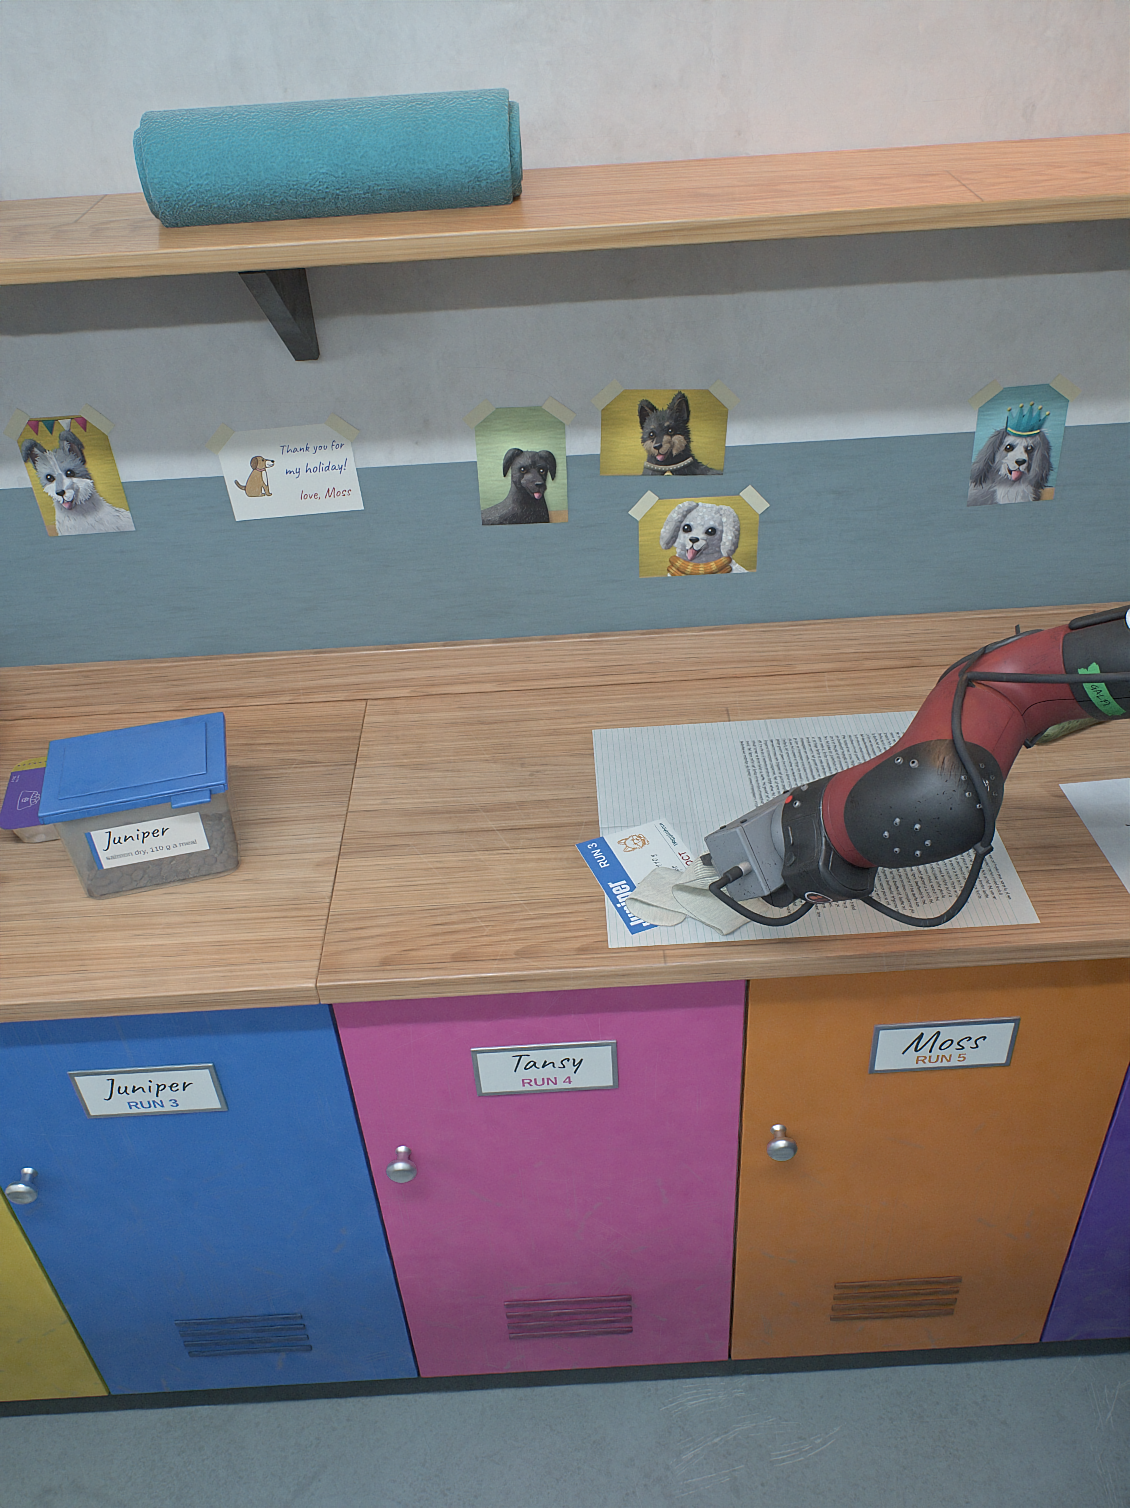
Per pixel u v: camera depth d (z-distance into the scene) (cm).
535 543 147.1
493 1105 134.5
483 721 152.2
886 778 96.2
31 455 138.7
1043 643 98.3
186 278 128.1
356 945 122.4
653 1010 126.4
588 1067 130.8
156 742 128.9
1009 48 118.2
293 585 149.4
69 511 142.7
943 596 153.1
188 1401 177.9
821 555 149.3
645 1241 150.5
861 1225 149.9
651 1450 169.4
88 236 109.5
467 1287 155.1
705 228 105.0
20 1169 138.4
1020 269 130.3
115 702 156.3
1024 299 132.1
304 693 156.4
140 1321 157.3
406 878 129.9
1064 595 153.6
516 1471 168.1
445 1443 171.5
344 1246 149.1
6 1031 125.2
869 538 148.1
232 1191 142.0
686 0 115.0
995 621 153.4
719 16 115.9
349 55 116.8
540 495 143.4
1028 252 129.3
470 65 117.6
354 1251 149.8
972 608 154.3
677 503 144.6
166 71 117.1
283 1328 158.7
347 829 136.8
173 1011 119.9
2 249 107.3
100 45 115.7
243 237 106.5
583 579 150.2
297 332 123.9
